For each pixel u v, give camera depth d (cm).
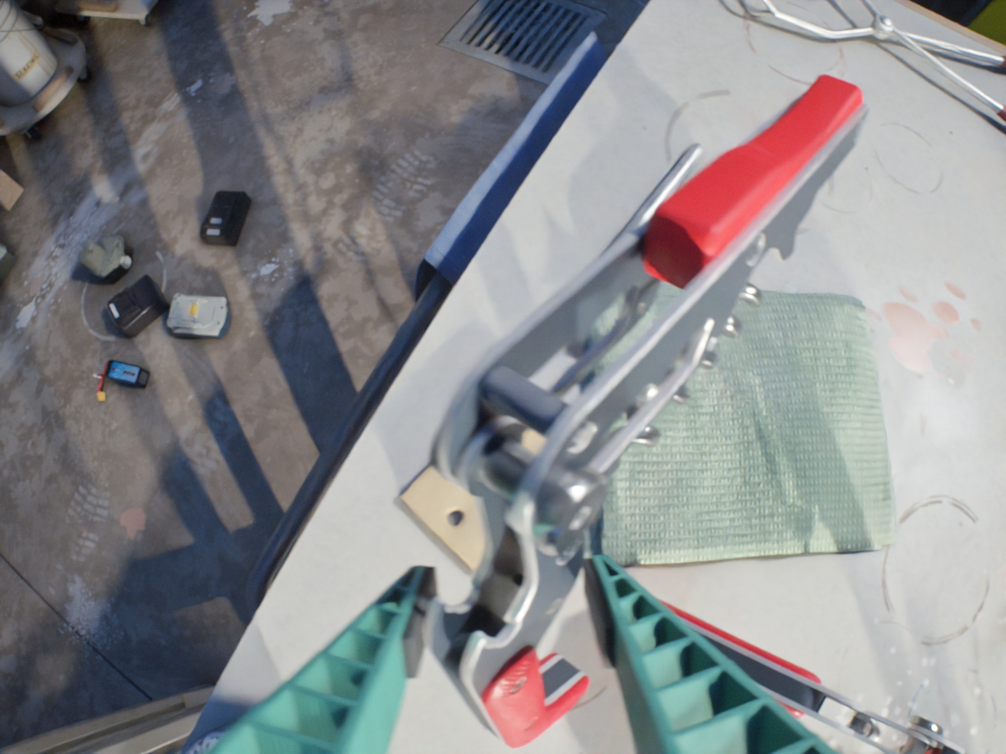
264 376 114.0
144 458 110.6
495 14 139.9
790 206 10.4
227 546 105.9
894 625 26.8
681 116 34.8
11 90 122.1
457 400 8.0
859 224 32.6
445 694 27.0
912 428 29.4
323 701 7.2
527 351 8.6
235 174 126.5
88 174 129.8
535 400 7.8
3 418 114.0
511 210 33.3
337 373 113.6
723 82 35.5
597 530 28.6
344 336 115.4
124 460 110.6
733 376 29.5
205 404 113.0
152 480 109.4
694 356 10.0
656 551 27.7
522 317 31.7
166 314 118.3
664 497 28.3
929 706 25.4
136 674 99.6
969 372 30.0
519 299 31.9
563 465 7.7
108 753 32.8
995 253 32.0
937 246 32.2
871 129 34.5
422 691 27.1
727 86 35.4
